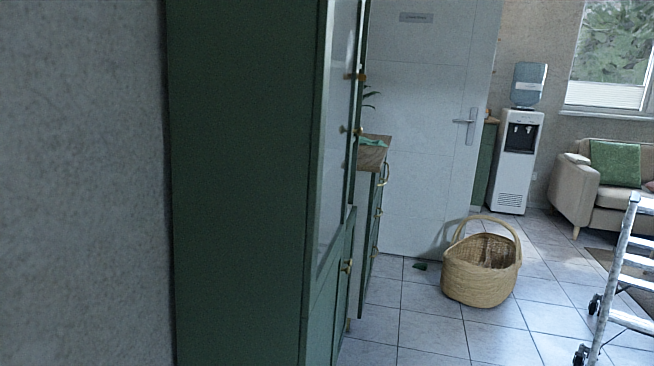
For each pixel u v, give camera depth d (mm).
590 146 3627
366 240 1896
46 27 629
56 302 710
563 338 2137
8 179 597
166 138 976
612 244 3441
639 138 3948
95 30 724
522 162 3860
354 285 1962
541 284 2685
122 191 844
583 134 4036
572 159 3569
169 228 1035
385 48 2627
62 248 709
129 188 865
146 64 871
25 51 600
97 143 760
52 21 638
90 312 795
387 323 2160
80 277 758
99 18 730
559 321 2285
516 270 2366
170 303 1082
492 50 2507
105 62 756
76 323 762
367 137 2522
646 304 2519
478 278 2245
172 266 1070
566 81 3953
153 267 986
